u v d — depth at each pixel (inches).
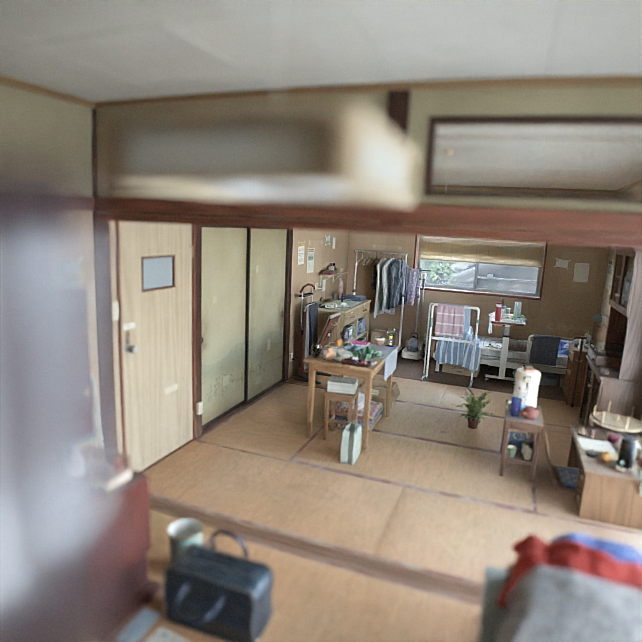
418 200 87.82
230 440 162.74
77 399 11.24
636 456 126.77
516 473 148.15
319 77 84.91
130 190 109.05
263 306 200.33
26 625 10.37
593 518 123.39
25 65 81.65
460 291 275.71
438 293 280.88
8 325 9.40
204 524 116.18
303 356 226.17
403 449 162.01
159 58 77.35
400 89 84.89
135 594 90.83
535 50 66.18
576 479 142.12
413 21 59.46
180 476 137.86
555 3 51.91
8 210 9.36
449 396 216.44
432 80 82.77
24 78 89.64
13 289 9.42
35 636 10.62
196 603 82.68
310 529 116.50
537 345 229.66
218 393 177.46
